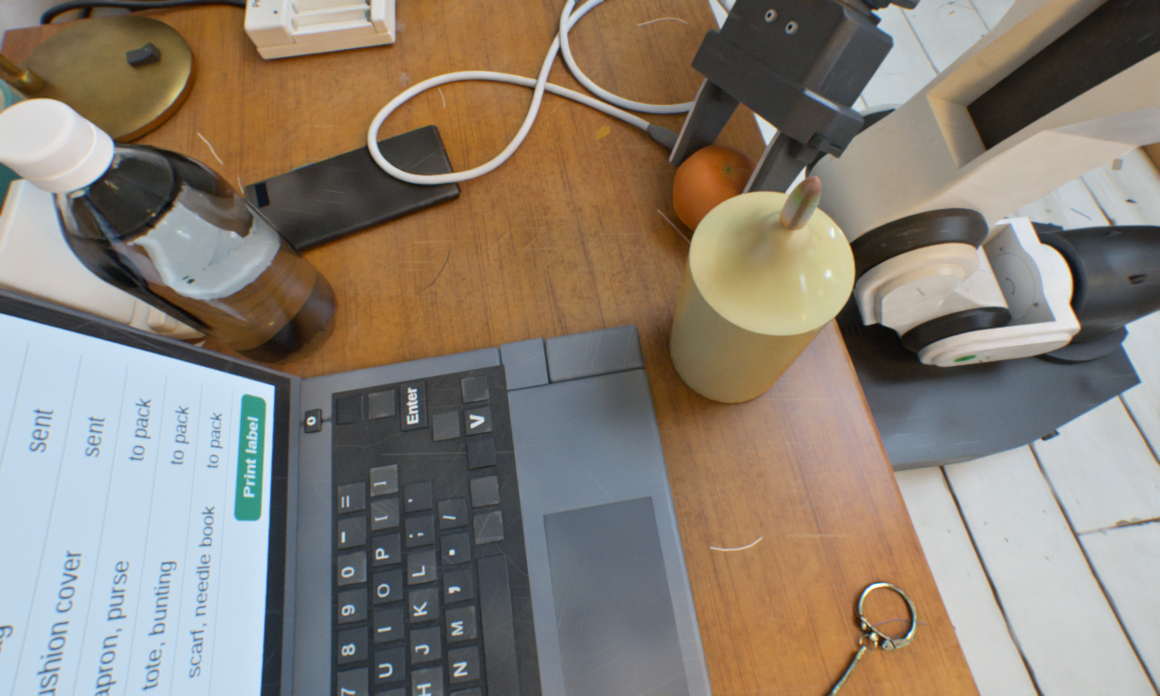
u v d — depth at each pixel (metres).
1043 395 0.925
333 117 0.462
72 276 0.353
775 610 0.320
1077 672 0.934
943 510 1.028
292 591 0.317
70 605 0.222
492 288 0.400
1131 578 0.979
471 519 0.330
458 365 0.365
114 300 0.374
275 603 0.304
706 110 0.378
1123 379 0.930
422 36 0.490
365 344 0.389
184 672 0.253
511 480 0.337
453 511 0.331
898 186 0.532
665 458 0.353
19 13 0.560
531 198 0.426
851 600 0.320
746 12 0.334
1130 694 0.922
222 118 0.466
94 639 0.227
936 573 0.992
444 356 0.368
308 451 0.349
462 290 0.400
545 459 0.341
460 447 0.346
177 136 0.461
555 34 0.485
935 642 0.311
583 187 0.427
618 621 0.308
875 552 0.329
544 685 0.299
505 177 0.433
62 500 0.228
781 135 0.325
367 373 0.365
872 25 0.296
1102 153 0.472
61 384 0.238
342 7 0.486
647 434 0.344
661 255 0.404
